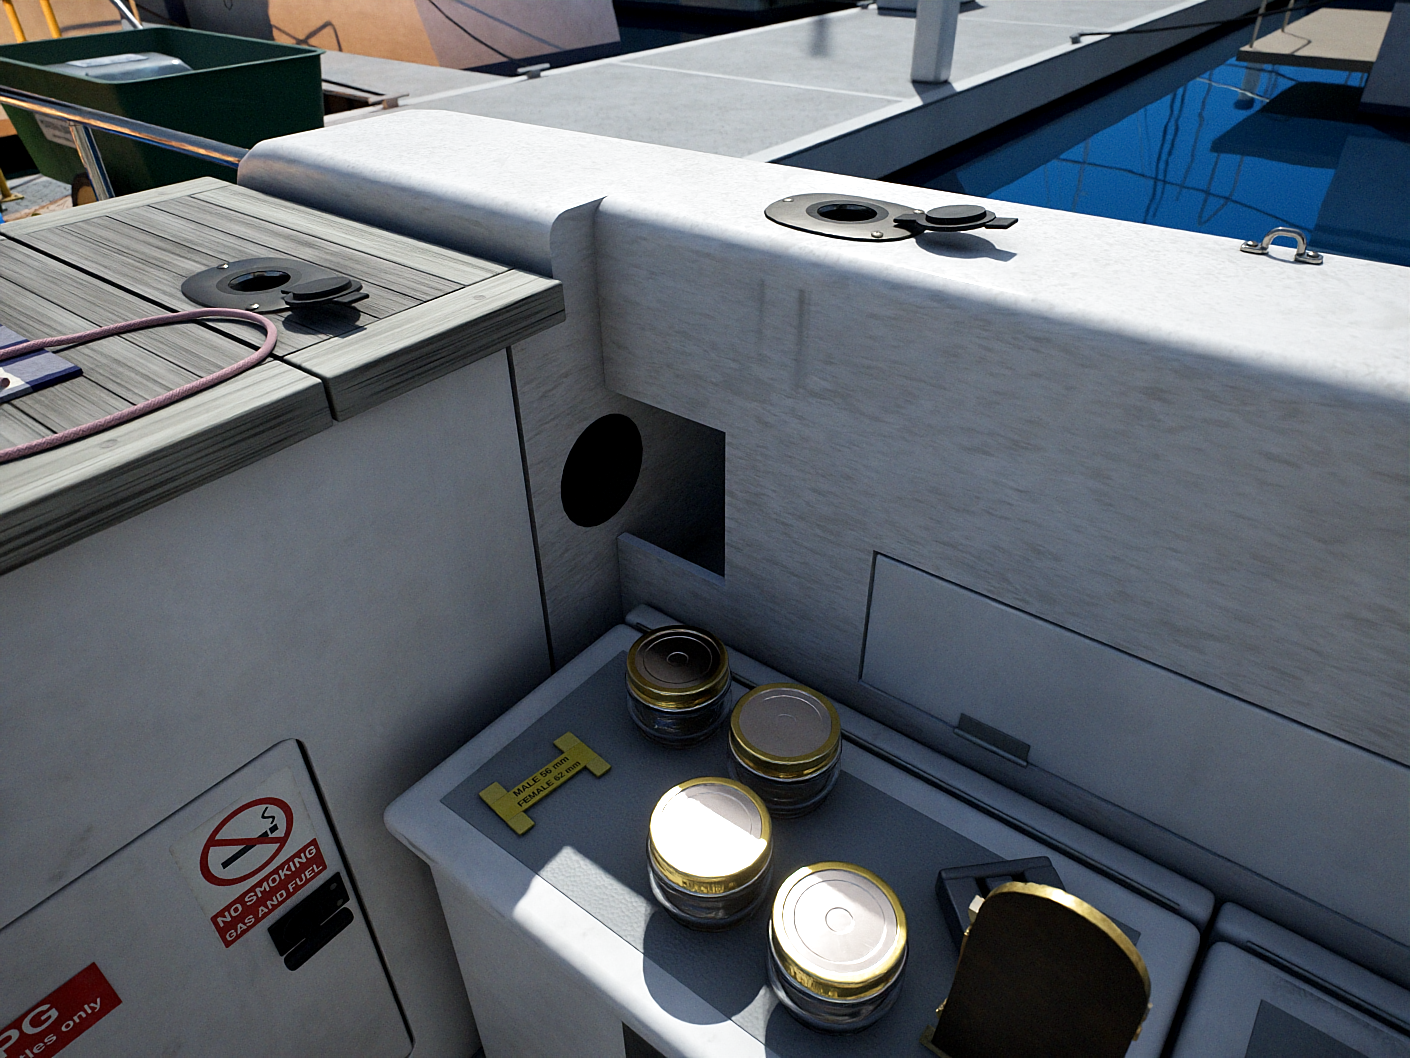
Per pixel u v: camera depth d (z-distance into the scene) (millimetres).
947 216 621
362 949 819
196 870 645
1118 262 602
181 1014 680
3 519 450
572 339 761
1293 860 613
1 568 457
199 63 3085
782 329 667
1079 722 667
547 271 719
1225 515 535
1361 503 489
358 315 645
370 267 721
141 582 541
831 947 553
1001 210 694
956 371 597
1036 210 694
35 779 532
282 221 818
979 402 598
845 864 598
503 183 765
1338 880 599
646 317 744
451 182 769
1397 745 536
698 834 619
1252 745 592
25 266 730
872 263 611
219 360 587
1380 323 519
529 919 645
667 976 609
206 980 688
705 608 874
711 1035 578
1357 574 506
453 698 797
